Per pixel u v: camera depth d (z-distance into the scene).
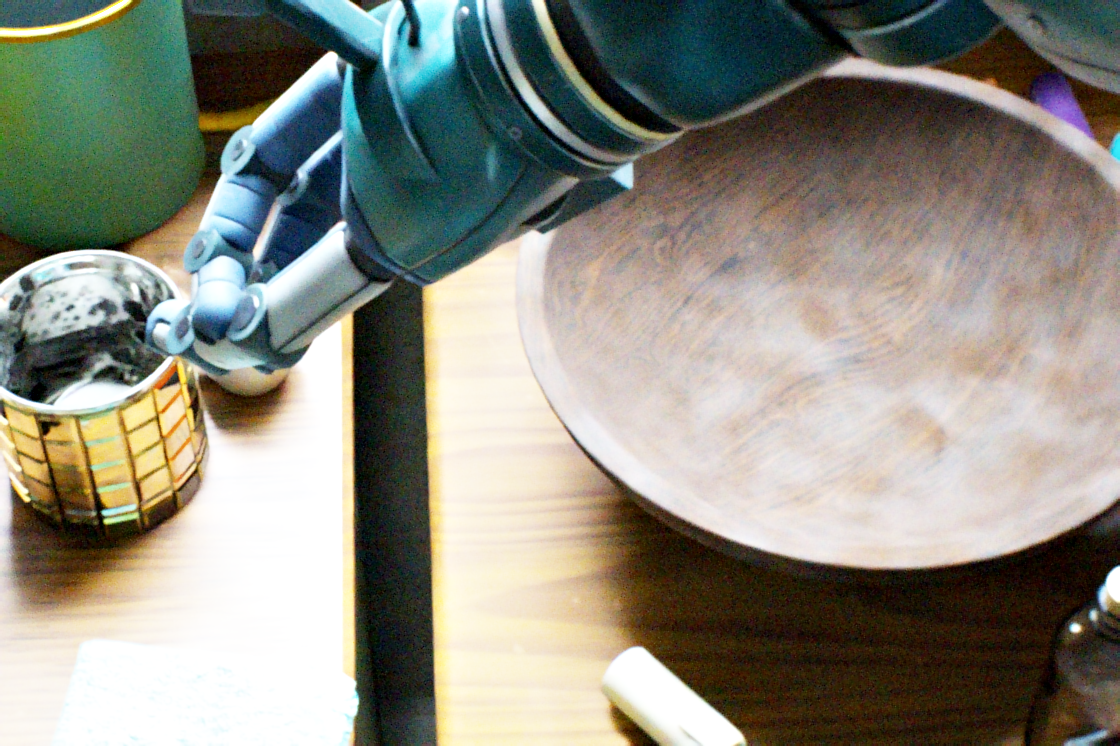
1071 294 0.855
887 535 0.798
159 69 0.941
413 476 1.346
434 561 0.855
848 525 0.810
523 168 0.535
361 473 1.345
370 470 1.342
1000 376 0.857
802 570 0.754
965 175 0.892
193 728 0.803
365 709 1.394
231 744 0.796
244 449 0.907
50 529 0.890
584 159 0.528
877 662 0.798
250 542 0.876
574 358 0.835
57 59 0.907
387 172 0.543
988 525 0.784
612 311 0.871
